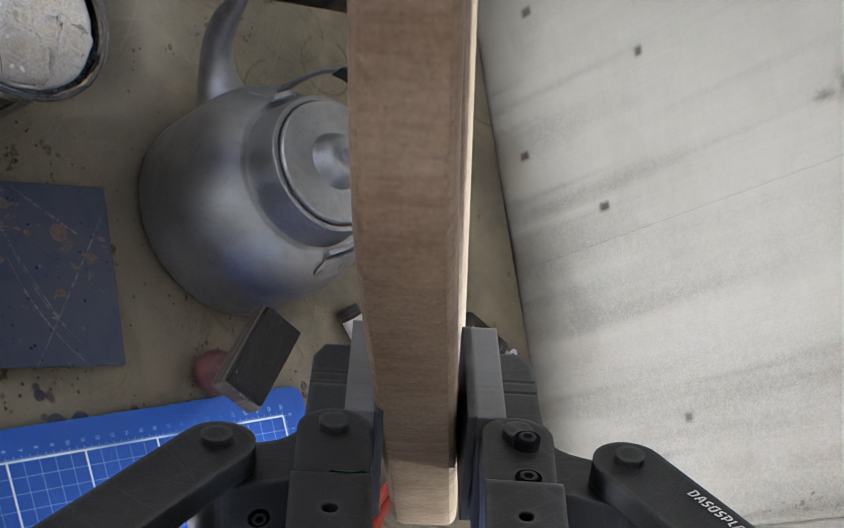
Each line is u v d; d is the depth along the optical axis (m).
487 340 0.232
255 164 0.752
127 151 0.817
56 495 0.761
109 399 0.793
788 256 0.859
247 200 0.758
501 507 0.177
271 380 0.783
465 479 0.217
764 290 0.877
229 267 0.785
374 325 0.179
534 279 1.039
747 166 0.873
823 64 0.821
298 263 0.786
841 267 0.831
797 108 0.839
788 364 0.872
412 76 0.150
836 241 0.831
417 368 0.192
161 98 0.838
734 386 0.908
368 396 0.212
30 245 0.748
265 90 0.782
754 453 0.904
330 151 0.748
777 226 0.862
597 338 0.998
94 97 0.806
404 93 0.151
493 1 1.028
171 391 0.823
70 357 0.755
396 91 0.151
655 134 0.927
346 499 0.176
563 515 0.177
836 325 0.840
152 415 0.808
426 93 0.151
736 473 0.918
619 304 0.976
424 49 0.149
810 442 0.868
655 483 0.195
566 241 1.008
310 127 0.754
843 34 0.808
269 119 0.753
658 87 0.919
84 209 0.765
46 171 0.779
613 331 0.984
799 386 0.868
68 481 0.766
